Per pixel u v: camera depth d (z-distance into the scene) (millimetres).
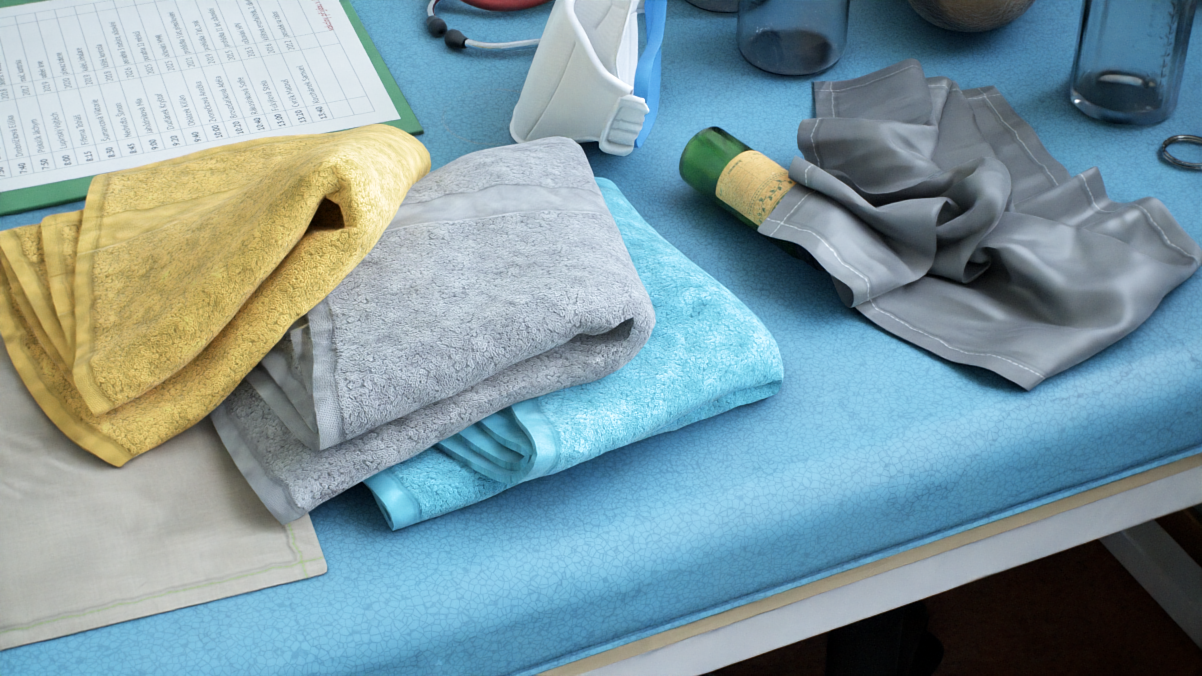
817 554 917
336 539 872
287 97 1145
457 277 915
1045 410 944
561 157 998
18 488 895
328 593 847
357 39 1195
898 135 1061
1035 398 946
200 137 1112
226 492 893
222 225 943
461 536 873
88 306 955
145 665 816
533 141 1018
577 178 981
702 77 1167
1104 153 1105
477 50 1191
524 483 899
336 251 904
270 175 961
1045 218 1048
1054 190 1047
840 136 1068
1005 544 1005
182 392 913
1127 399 957
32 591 846
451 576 856
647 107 1019
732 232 1048
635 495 893
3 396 944
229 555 863
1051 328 970
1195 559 1817
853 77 1167
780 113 1137
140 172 1047
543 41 1098
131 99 1143
